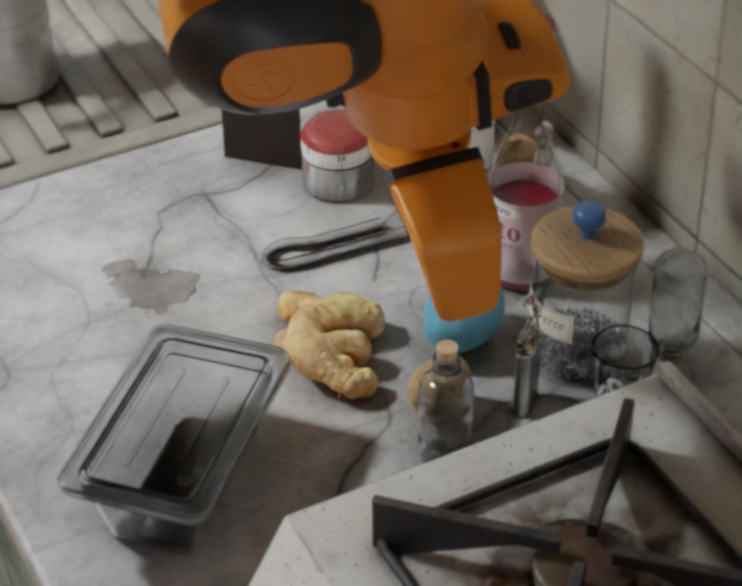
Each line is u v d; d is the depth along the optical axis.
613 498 1.149
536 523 1.133
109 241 1.503
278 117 1.553
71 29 1.806
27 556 1.228
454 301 1.049
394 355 1.383
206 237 1.505
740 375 1.359
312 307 1.375
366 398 1.345
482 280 1.042
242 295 1.444
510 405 1.337
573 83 1.569
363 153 1.519
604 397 1.225
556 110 1.612
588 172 1.572
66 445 1.309
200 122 1.644
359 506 1.148
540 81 1.015
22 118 1.677
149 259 1.483
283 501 1.262
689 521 1.132
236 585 1.200
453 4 0.933
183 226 1.518
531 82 1.013
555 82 1.021
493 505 1.146
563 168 1.578
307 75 0.932
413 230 1.024
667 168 1.469
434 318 1.351
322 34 0.911
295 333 1.352
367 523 1.136
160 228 1.516
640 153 1.501
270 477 1.281
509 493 1.155
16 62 1.660
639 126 1.490
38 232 1.515
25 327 1.416
